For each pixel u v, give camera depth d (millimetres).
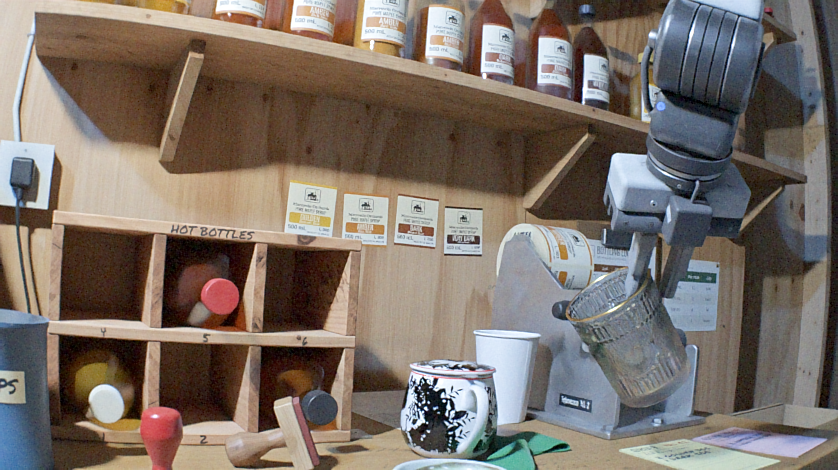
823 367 2003
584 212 1281
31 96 793
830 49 2141
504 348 819
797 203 1900
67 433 534
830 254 1857
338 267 712
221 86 938
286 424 548
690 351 854
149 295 591
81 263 700
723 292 1510
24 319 486
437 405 623
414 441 632
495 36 1032
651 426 782
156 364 585
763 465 592
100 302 710
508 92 959
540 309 902
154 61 850
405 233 1084
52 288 537
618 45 1351
